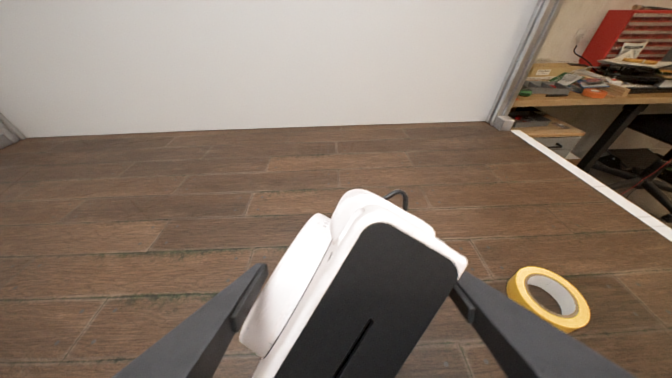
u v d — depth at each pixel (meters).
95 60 0.440
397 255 0.068
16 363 0.185
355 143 0.481
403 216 0.093
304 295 0.095
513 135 0.498
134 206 0.338
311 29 0.422
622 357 0.181
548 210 0.315
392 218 0.069
